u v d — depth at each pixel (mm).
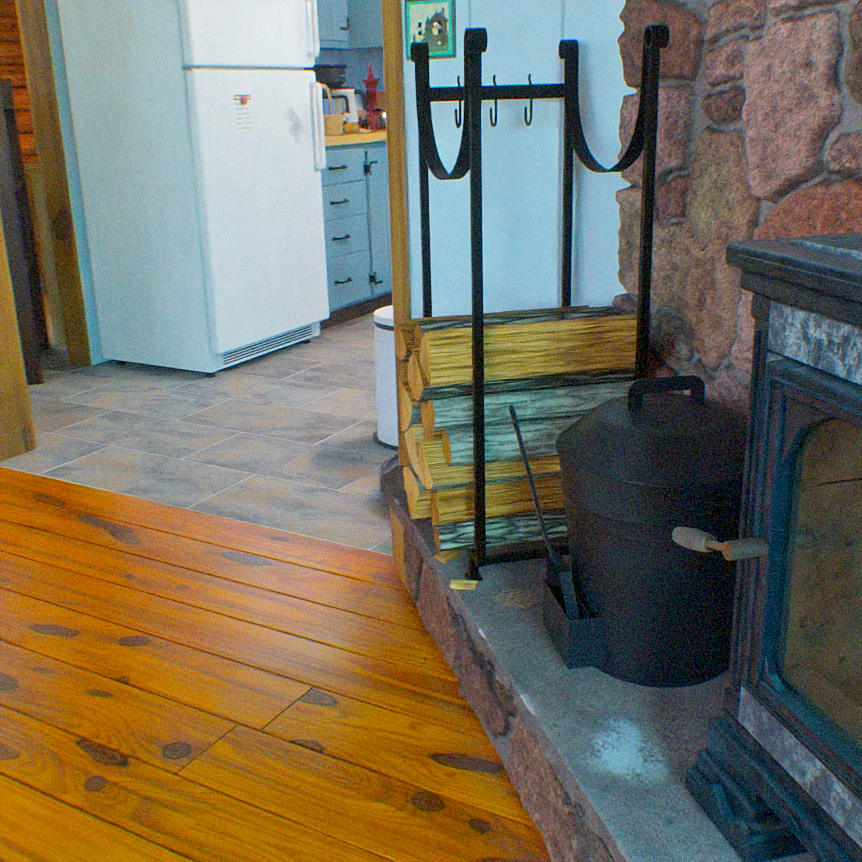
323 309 4656
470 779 1689
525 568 1894
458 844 1543
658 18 1759
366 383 4048
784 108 1443
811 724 996
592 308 1918
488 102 2084
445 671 2008
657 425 1422
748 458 1089
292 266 4416
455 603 1814
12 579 2454
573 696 1489
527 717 1482
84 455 3309
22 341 4113
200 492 2967
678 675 1491
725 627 1489
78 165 4258
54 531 2724
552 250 2105
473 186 1587
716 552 1415
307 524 2721
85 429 3575
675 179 1811
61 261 4346
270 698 1934
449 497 1825
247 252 4148
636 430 1417
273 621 2220
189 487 3008
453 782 1683
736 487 1382
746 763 1144
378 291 5237
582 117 1995
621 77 1935
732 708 1176
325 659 2063
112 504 2897
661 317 1895
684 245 1752
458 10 2061
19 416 3313
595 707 1460
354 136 4833
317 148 4459
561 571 1510
